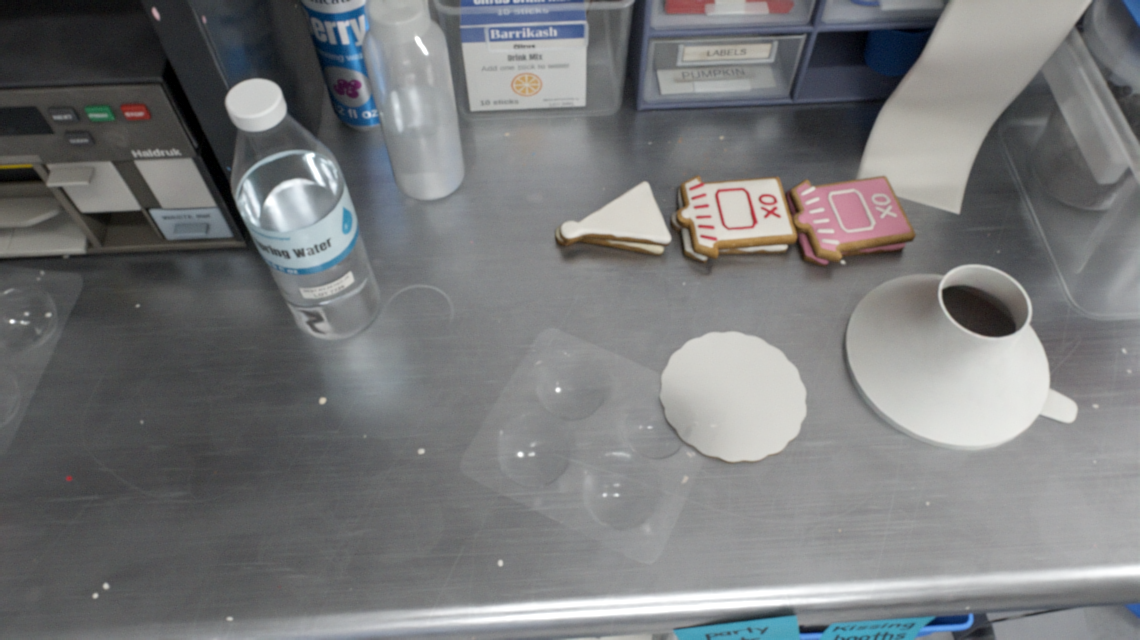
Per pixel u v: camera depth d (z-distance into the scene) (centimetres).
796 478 58.1
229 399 61.0
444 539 55.8
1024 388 58.7
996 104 67.4
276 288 66.0
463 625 53.5
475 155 73.2
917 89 67.3
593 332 64.0
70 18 56.2
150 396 61.1
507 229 69.1
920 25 70.0
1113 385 61.9
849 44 79.9
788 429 59.6
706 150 73.6
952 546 55.7
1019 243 68.5
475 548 55.5
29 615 53.2
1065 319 64.8
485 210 70.1
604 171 72.3
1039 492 57.6
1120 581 54.9
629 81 78.0
